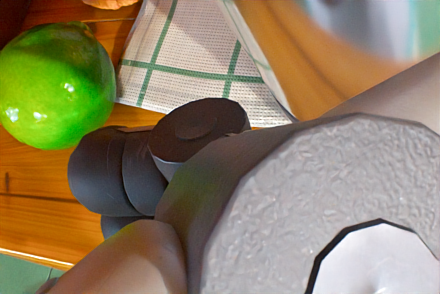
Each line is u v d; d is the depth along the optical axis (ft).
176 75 0.774
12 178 0.833
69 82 0.664
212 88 0.734
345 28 0.332
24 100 0.657
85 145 0.338
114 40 0.870
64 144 0.715
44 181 0.801
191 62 0.774
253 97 0.699
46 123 0.672
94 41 0.719
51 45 0.670
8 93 0.662
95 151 0.331
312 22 0.340
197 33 0.791
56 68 0.659
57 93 0.659
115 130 0.347
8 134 0.881
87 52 0.693
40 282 4.404
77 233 0.733
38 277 4.434
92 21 0.917
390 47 0.338
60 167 0.799
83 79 0.676
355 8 0.309
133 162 0.317
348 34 0.337
